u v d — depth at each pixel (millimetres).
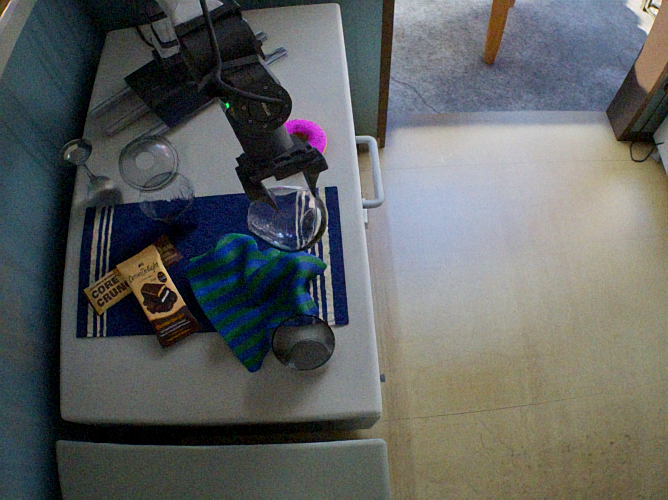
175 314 933
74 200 1053
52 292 1065
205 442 1677
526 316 1798
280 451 844
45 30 1011
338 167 1057
